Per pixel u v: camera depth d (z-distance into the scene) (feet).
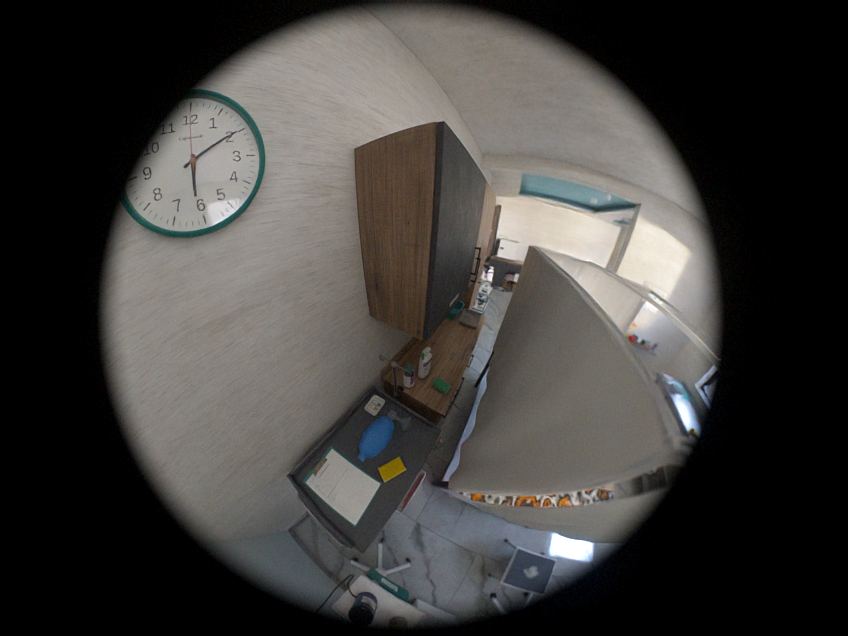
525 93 1.176
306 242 1.275
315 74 0.484
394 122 1.370
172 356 0.493
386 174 1.202
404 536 2.137
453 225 1.502
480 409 2.555
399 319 2.076
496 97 1.524
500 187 8.953
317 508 1.196
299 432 1.787
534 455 0.616
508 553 1.412
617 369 0.335
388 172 1.182
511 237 13.507
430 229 1.268
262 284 1.056
